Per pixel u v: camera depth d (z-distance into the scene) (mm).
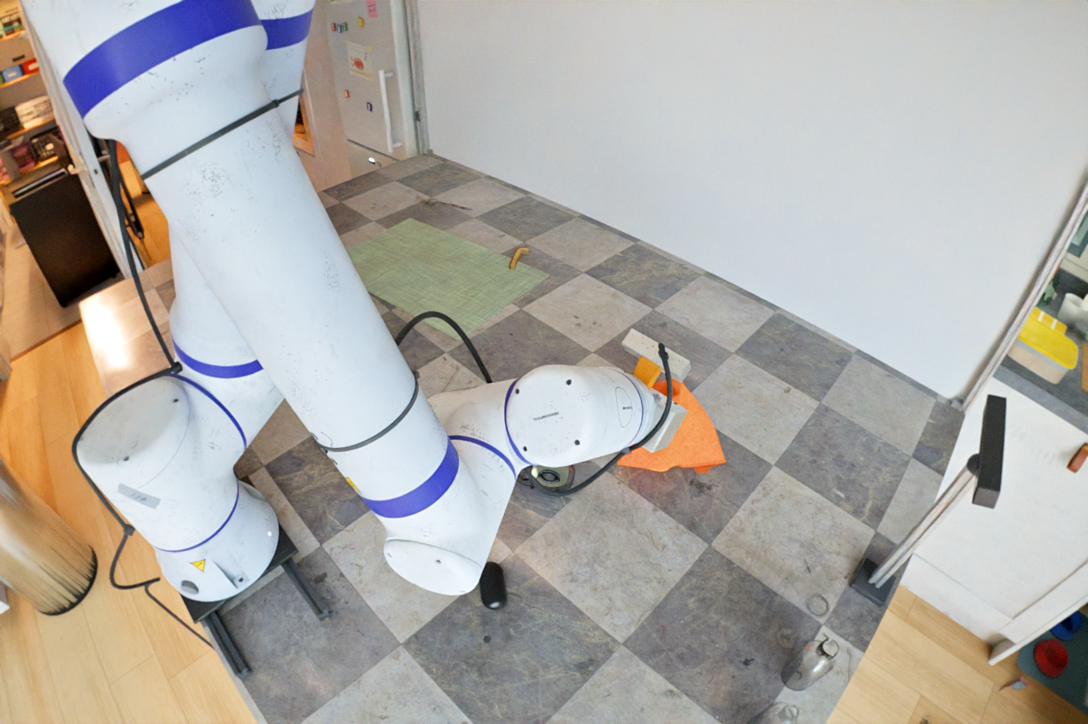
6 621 1295
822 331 1193
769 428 976
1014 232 787
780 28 909
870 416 999
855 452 933
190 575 645
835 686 632
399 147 2148
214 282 319
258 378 658
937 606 1469
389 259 1375
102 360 1085
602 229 1502
